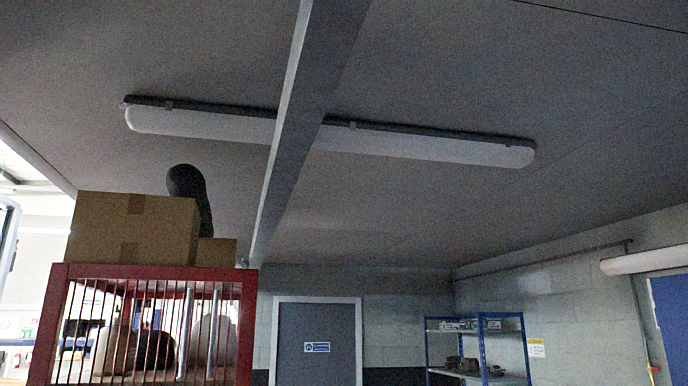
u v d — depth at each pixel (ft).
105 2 3.314
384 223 10.052
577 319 10.834
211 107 4.689
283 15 3.446
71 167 6.660
